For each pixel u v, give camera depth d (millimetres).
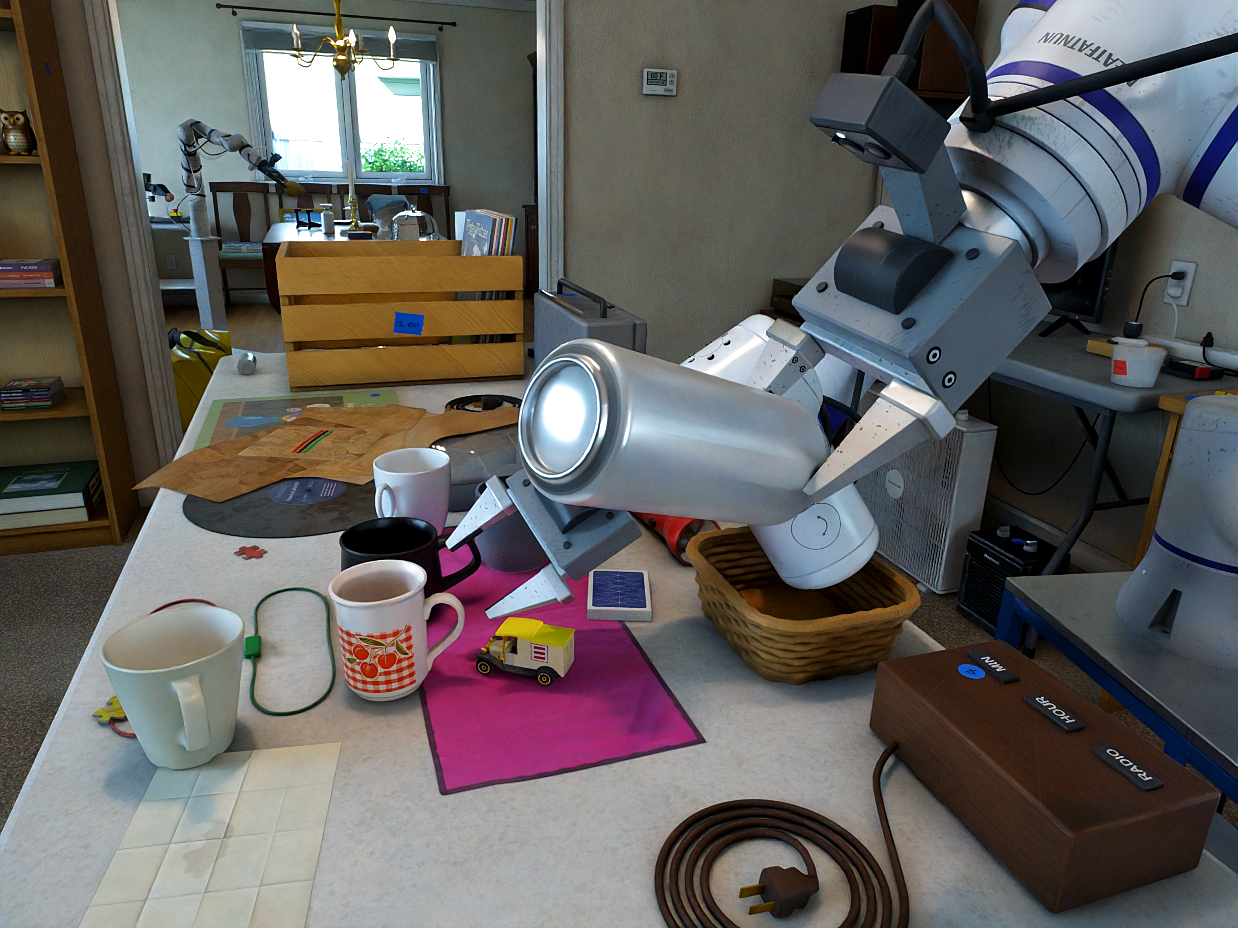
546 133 2988
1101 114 368
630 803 589
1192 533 988
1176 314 2239
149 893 507
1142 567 1071
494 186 7413
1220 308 2188
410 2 6751
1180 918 509
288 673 728
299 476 1167
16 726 1802
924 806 594
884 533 2647
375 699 691
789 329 459
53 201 2301
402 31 6797
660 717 681
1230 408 977
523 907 505
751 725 676
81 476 2677
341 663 744
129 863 528
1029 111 376
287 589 865
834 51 3241
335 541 981
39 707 1866
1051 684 626
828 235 3485
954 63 2804
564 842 554
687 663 758
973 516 2377
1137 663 983
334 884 517
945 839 565
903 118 350
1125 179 376
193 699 553
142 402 2839
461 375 1686
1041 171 373
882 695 647
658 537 1014
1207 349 2056
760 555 882
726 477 356
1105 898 516
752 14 3093
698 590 837
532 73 7219
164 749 594
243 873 523
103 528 2625
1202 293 2229
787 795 601
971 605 2309
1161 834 512
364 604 651
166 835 551
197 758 606
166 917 491
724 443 349
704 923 492
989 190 392
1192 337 2266
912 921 502
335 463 1220
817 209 3431
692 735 660
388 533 845
